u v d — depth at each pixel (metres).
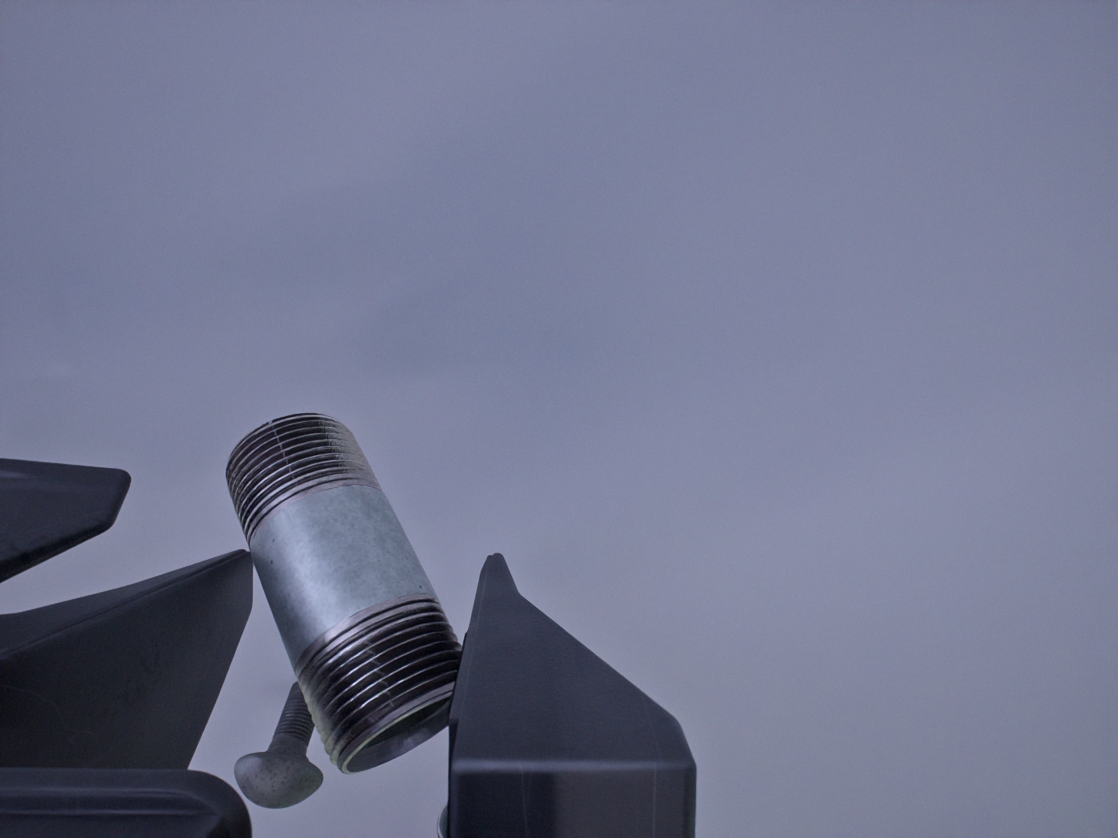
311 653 0.107
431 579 0.231
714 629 0.248
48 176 0.147
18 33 0.130
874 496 0.206
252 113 0.139
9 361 0.177
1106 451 0.194
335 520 0.118
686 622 0.246
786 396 0.183
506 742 0.057
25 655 0.077
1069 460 0.196
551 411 0.186
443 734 0.298
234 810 0.051
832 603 0.238
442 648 0.112
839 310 0.166
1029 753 0.306
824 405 0.184
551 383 0.180
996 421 0.187
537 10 0.127
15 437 0.193
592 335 0.171
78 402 0.185
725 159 0.144
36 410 0.187
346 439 0.135
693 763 0.056
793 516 0.211
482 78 0.134
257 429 0.129
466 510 0.210
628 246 0.156
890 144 0.142
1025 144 0.141
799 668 0.264
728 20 0.128
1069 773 0.319
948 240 0.155
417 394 0.183
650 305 0.166
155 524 0.215
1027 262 0.158
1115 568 0.226
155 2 0.126
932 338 0.171
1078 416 0.186
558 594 0.236
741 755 0.308
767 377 0.179
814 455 0.196
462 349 0.174
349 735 0.101
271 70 0.134
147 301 0.166
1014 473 0.199
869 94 0.136
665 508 0.209
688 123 0.139
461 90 0.136
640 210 0.151
